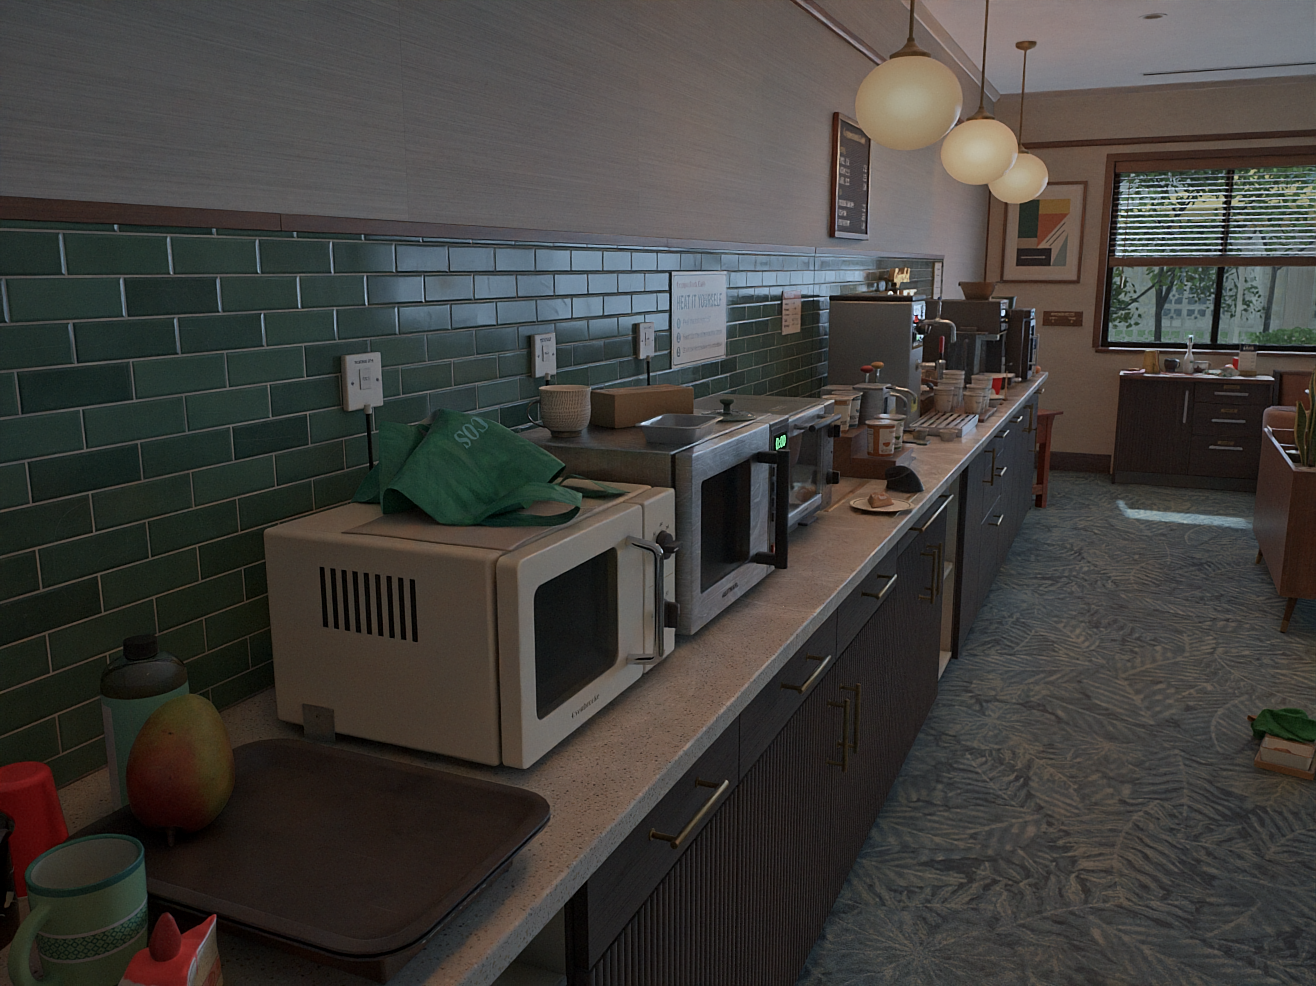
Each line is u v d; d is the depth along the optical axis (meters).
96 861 0.954
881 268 4.978
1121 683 4.008
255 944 0.978
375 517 1.436
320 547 1.340
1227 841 2.903
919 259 5.785
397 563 1.295
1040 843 2.895
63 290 1.227
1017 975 2.355
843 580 2.115
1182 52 6.381
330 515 1.448
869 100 3.321
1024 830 2.962
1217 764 3.353
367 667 1.344
